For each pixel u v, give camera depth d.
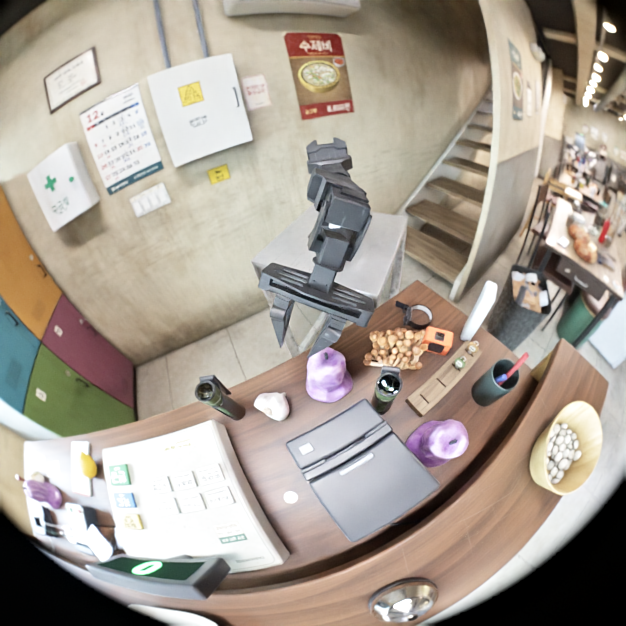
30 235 0.686
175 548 0.098
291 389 0.426
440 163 1.978
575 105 2.372
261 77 0.994
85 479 0.179
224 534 0.145
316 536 0.167
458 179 2.375
